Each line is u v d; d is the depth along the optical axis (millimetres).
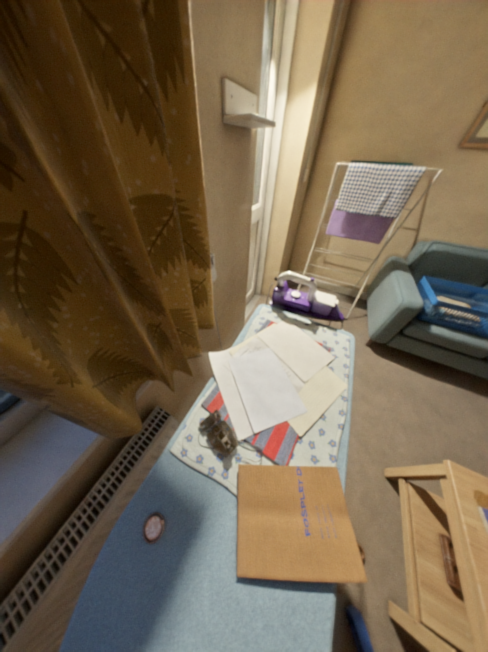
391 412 1201
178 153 272
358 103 1198
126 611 232
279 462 352
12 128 117
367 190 1151
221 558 267
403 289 1257
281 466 341
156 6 176
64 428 385
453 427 1117
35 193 164
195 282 465
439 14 862
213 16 305
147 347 309
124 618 228
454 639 535
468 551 509
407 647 597
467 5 813
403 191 1064
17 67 122
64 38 107
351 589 696
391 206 1140
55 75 123
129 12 132
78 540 356
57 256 212
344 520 291
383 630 624
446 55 926
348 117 1264
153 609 233
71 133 150
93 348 305
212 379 492
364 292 2054
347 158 1413
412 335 1274
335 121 1310
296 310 683
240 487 323
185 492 325
